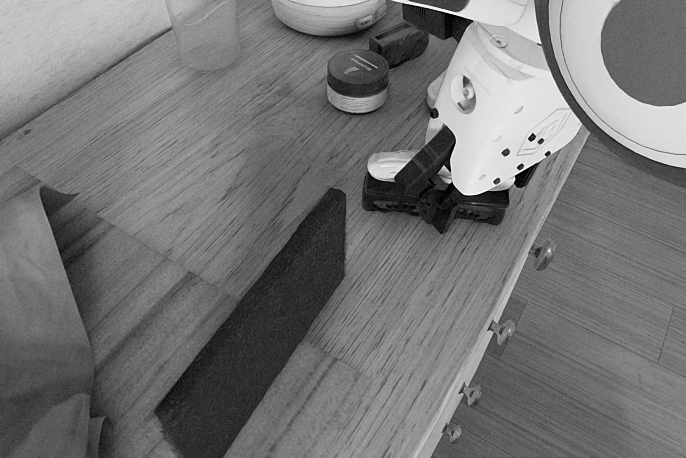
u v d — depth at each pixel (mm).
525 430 1185
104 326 365
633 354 1302
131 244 410
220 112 511
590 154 1751
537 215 434
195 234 418
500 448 1160
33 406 318
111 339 359
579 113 132
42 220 356
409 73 554
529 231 424
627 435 1177
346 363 352
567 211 1593
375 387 342
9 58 480
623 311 1379
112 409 329
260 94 528
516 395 1236
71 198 413
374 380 345
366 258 406
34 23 486
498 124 285
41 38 499
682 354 1302
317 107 517
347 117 508
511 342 1321
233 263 401
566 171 467
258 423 325
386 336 365
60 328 347
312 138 489
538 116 297
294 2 565
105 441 316
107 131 493
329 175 460
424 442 322
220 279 392
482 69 272
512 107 277
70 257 401
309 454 314
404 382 344
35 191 360
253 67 558
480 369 1276
